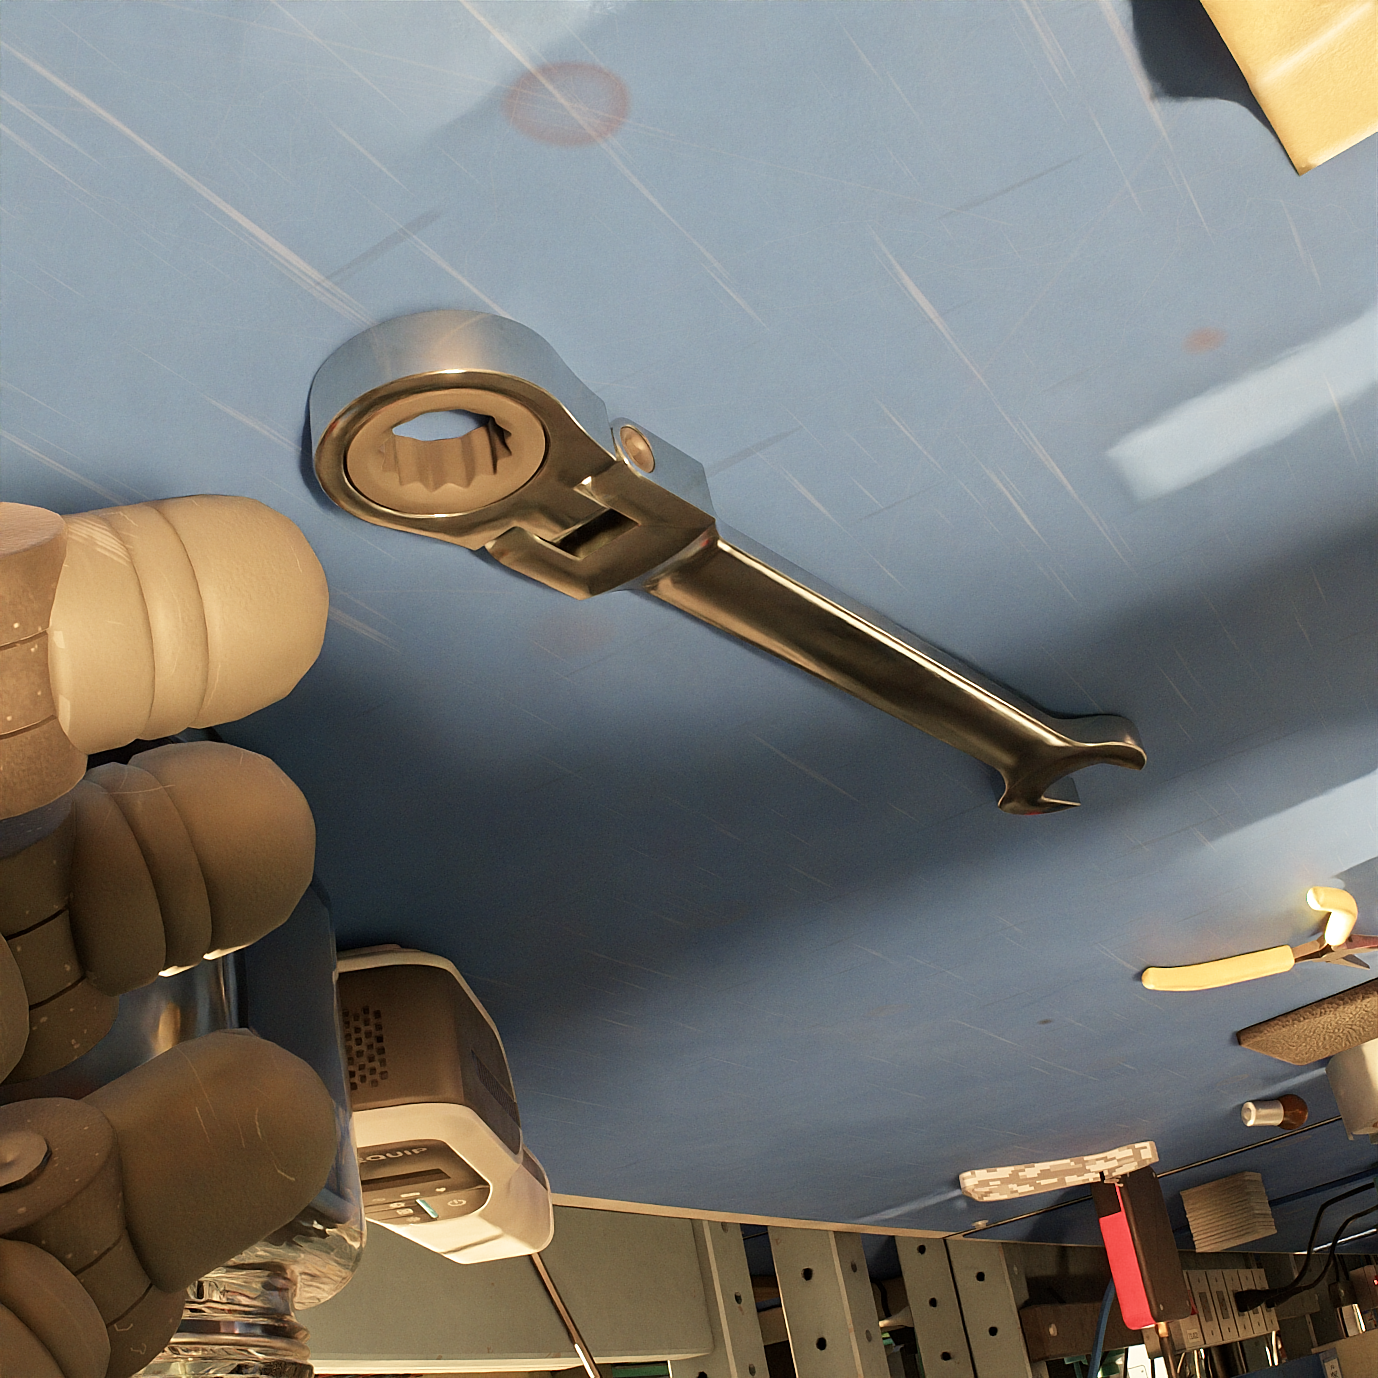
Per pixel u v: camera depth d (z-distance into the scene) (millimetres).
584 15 176
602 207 204
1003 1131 836
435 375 209
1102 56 193
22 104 170
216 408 225
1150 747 397
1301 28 174
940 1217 1099
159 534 106
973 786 398
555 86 184
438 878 390
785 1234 1088
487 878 395
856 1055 621
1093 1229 1392
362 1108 387
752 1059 597
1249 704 385
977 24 186
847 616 294
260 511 112
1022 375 251
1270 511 303
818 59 187
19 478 229
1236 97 202
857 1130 756
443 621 287
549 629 295
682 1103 641
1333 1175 1468
